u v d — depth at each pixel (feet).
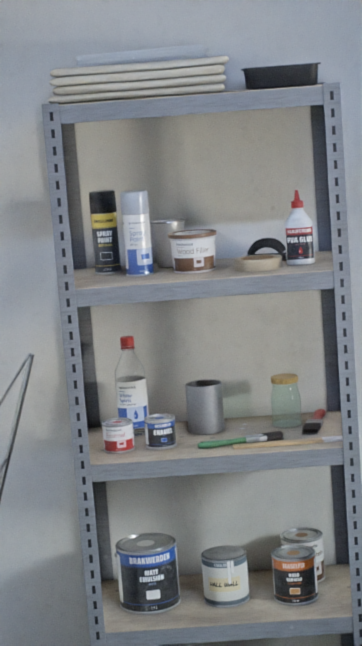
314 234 11.309
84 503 10.487
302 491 11.687
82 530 10.524
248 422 11.357
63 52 11.072
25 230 11.322
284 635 10.666
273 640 11.920
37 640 11.938
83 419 10.373
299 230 10.510
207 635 10.671
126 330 11.460
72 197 11.259
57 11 11.016
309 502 11.704
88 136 11.186
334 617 10.646
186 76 10.033
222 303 11.414
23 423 11.604
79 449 10.414
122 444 10.666
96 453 10.744
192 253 10.513
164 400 11.560
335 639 11.914
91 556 10.558
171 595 11.033
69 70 10.036
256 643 11.926
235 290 10.203
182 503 11.714
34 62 11.087
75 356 10.290
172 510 11.726
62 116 9.992
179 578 11.721
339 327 10.236
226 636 10.671
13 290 11.409
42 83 11.115
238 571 10.975
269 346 11.473
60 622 11.908
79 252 11.336
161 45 11.056
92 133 11.181
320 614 10.708
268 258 10.647
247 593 11.090
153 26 11.031
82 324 11.440
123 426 10.650
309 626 10.651
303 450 10.410
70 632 11.923
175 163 11.218
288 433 10.911
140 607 10.976
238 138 11.179
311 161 11.206
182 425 11.423
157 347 11.483
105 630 10.712
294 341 11.464
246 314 11.428
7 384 11.547
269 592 11.247
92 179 11.246
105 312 11.435
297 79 10.069
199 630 10.664
